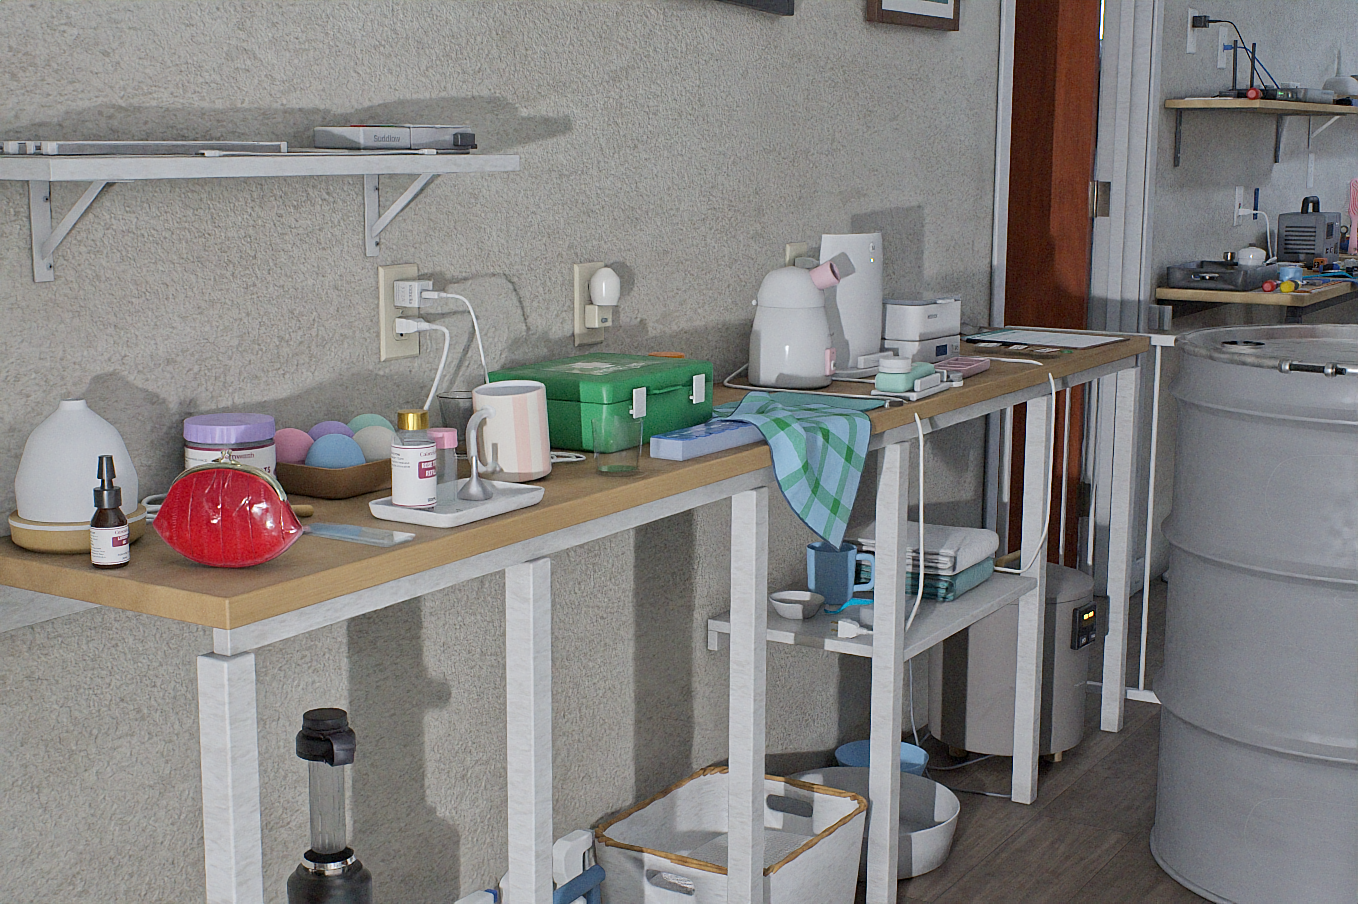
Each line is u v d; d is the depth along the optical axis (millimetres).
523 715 1953
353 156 1923
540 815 1977
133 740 1933
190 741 2003
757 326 2819
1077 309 4689
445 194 2282
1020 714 3284
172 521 1632
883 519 2704
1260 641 2771
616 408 2233
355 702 2230
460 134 2113
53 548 1680
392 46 2173
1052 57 4628
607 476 2091
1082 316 4684
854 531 3178
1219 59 5039
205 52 1926
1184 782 2939
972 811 3268
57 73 1769
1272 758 2778
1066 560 4803
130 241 1865
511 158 2153
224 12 1943
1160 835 3044
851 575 3036
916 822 3192
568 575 2594
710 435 2228
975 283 3745
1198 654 2884
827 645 2829
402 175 2210
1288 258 5565
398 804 2320
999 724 3450
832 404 2646
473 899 2227
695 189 2785
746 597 2346
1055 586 3442
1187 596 2909
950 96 3550
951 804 3107
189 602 1555
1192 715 2889
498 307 2396
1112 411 4715
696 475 2164
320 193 2093
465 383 2353
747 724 2373
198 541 1629
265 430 1900
